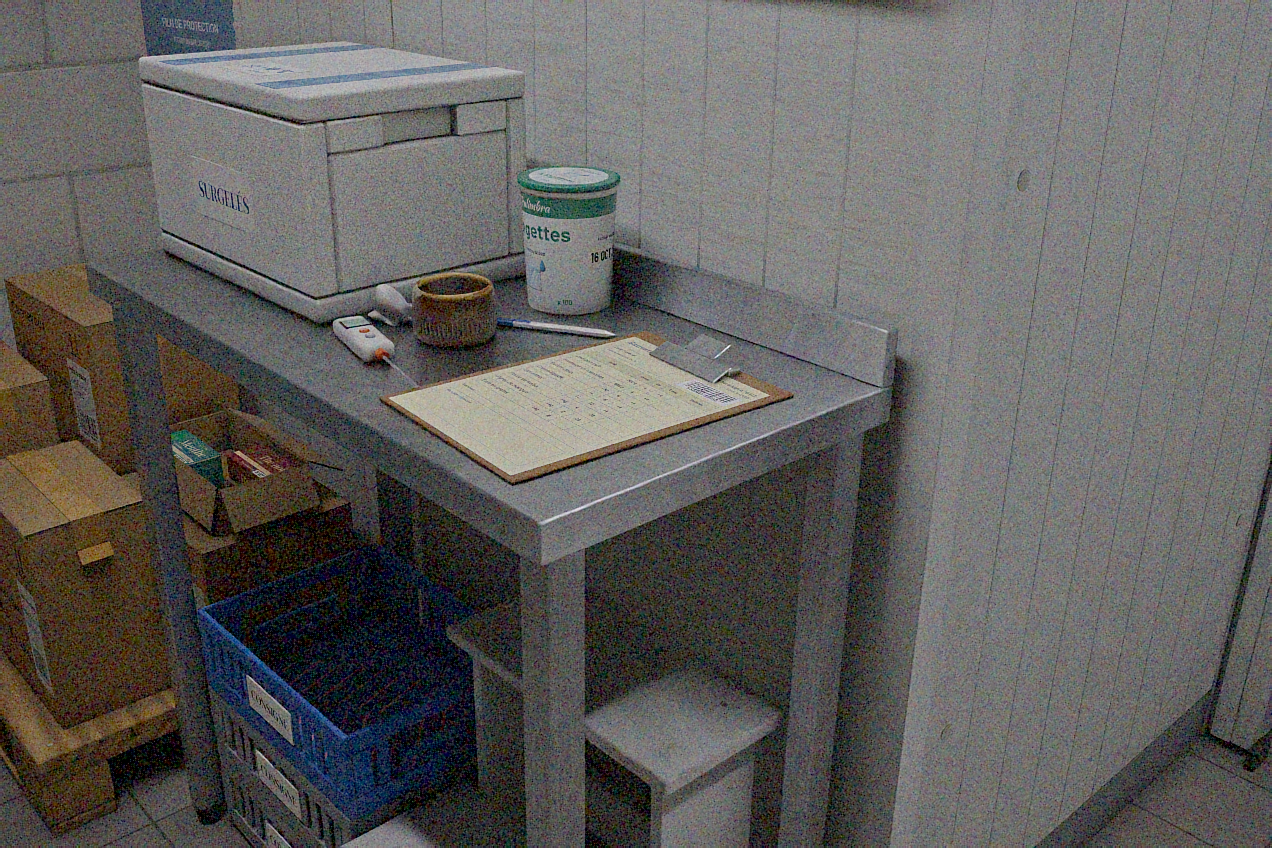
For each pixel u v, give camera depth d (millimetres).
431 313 1291
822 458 1249
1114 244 1363
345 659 1866
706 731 1360
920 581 1294
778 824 1576
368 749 1529
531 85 1558
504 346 1316
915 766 1414
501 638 1522
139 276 1526
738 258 1371
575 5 1460
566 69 1501
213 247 1508
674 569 1598
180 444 2140
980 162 1124
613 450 1071
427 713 1582
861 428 1217
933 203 1162
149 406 1641
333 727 1520
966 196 1134
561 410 1148
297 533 2045
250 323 1370
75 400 2199
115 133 2440
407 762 1586
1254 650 2052
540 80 1543
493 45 1594
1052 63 1161
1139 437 1575
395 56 1566
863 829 1458
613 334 1341
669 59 1370
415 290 1304
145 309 1457
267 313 1403
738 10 1279
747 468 1110
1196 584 1907
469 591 2008
